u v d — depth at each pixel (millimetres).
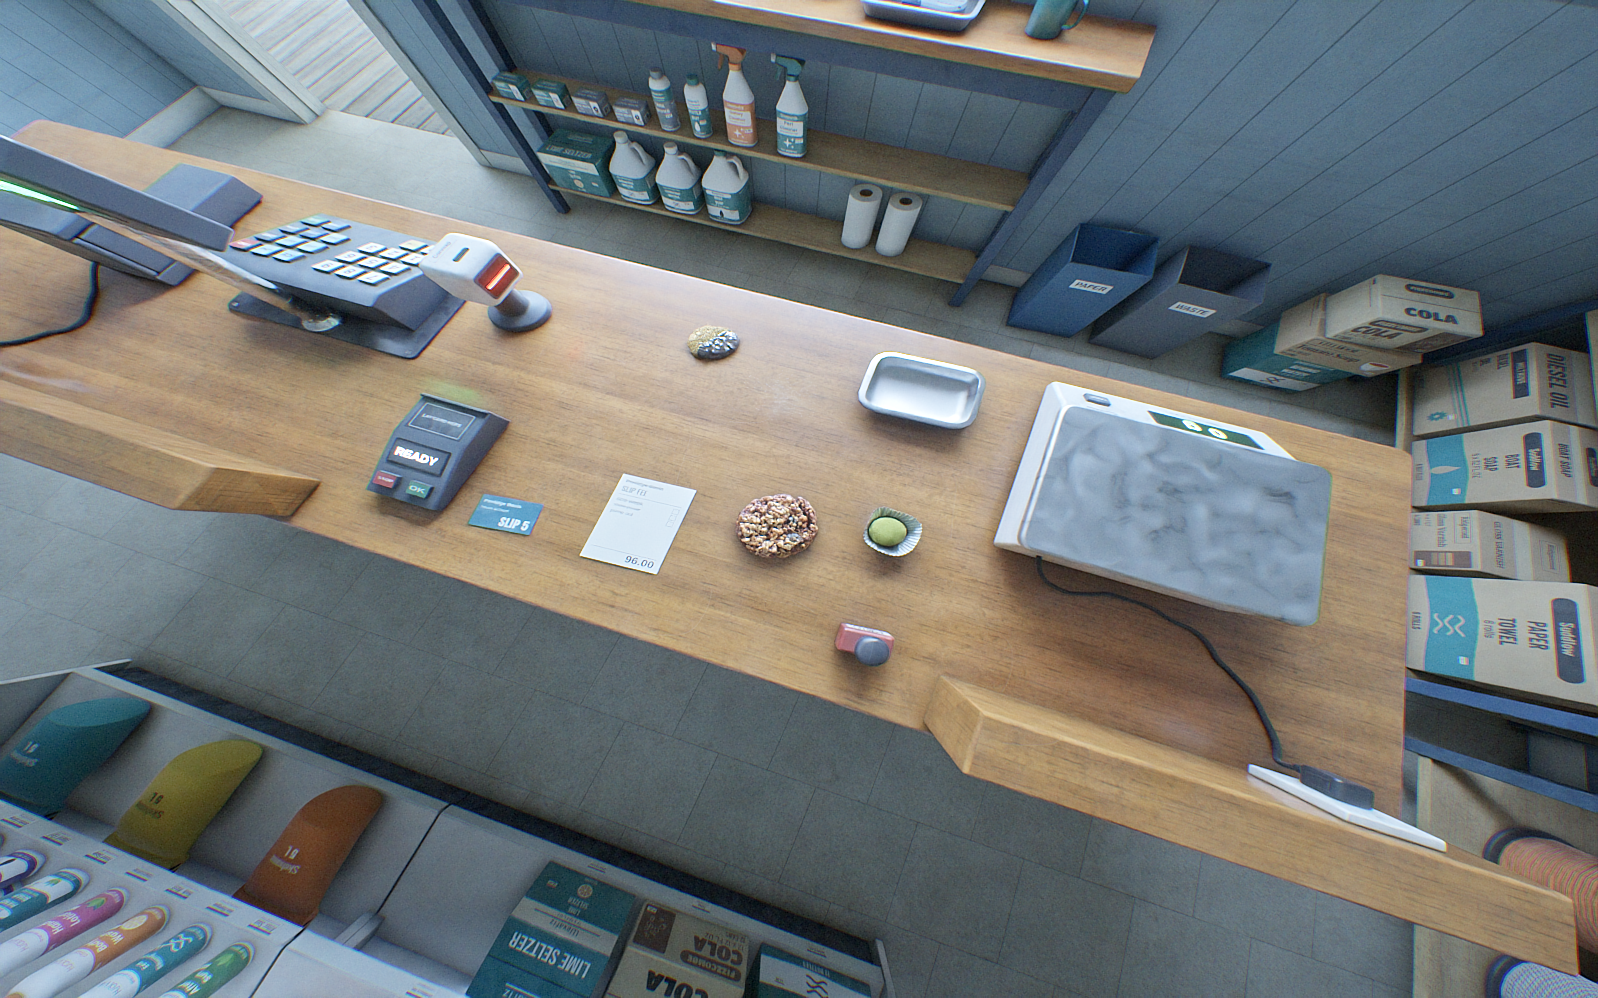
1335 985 1086
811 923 1114
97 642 1339
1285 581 441
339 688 1299
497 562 539
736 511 560
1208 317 1385
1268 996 1079
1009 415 604
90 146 771
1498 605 1075
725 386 618
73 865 801
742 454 585
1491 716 1277
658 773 1230
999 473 576
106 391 615
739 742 1254
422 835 1072
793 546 530
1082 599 525
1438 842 369
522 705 1285
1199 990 1083
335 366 628
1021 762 375
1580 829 1041
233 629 1352
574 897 979
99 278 678
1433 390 1397
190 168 687
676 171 1516
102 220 431
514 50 1401
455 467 542
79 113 1806
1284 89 960
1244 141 1075
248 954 752
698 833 1185
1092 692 493
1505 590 1075
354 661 1322
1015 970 1095
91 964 688
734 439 592
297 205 727
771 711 1280
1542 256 1131
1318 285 1391
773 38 1004
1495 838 1029
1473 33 809
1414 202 1097
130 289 671
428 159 2004
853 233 1565
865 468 579
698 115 1259
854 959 1018
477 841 1068
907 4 903
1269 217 1232
